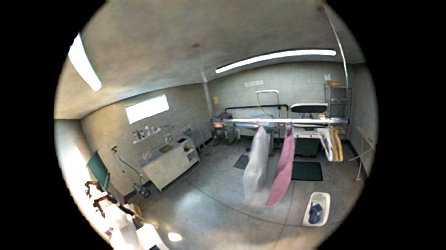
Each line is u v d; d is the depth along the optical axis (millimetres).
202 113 3623
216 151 3187
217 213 1178
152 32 362
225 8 310
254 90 2688
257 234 627
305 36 463
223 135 3317
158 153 1977
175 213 1193
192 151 2813
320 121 382
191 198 1569
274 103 2446
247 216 1001
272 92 2370
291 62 1695
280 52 1048
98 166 679
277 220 728
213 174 2196
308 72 1493
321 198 530
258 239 534
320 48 556
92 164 517
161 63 912
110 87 720
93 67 227
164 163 1907
